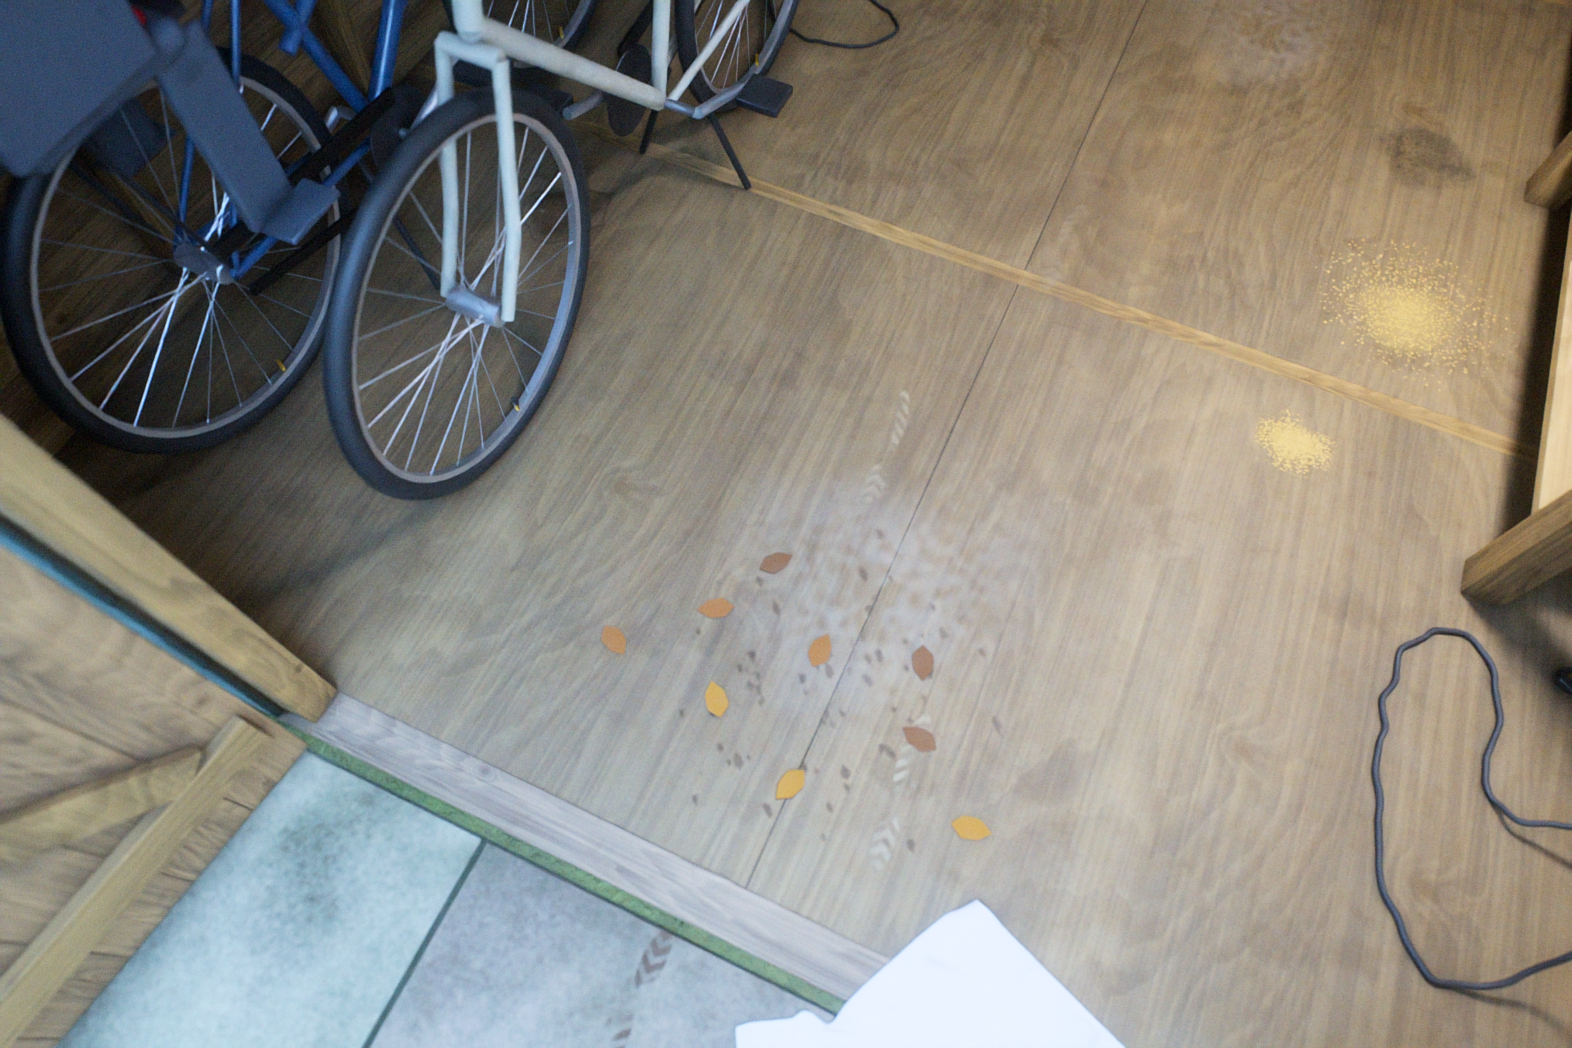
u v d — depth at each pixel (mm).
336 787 1573
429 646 1681
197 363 1936
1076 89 2315
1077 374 1951
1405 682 1676
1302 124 2273
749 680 1662
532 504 1806
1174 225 2129
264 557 1752
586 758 1600
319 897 1499
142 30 1200
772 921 1491
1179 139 2246
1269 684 1671
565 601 1721
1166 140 2244
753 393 1921
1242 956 1481
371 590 1726
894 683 1663
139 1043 1409
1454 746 1628
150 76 1245
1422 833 1564
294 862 1521
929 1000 1442
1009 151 2222
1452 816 1577
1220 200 2164
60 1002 1354
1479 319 2025
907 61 2351
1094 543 1785
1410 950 1479
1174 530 1799
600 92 1849
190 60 1299
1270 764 1610
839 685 1660
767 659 1679
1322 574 1763
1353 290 2055
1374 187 2187
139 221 1549
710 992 1448
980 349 1975
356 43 2130
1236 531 1800
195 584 1237
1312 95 2316
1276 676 1677
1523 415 1921
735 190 2159
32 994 1262
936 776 1594
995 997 1443
